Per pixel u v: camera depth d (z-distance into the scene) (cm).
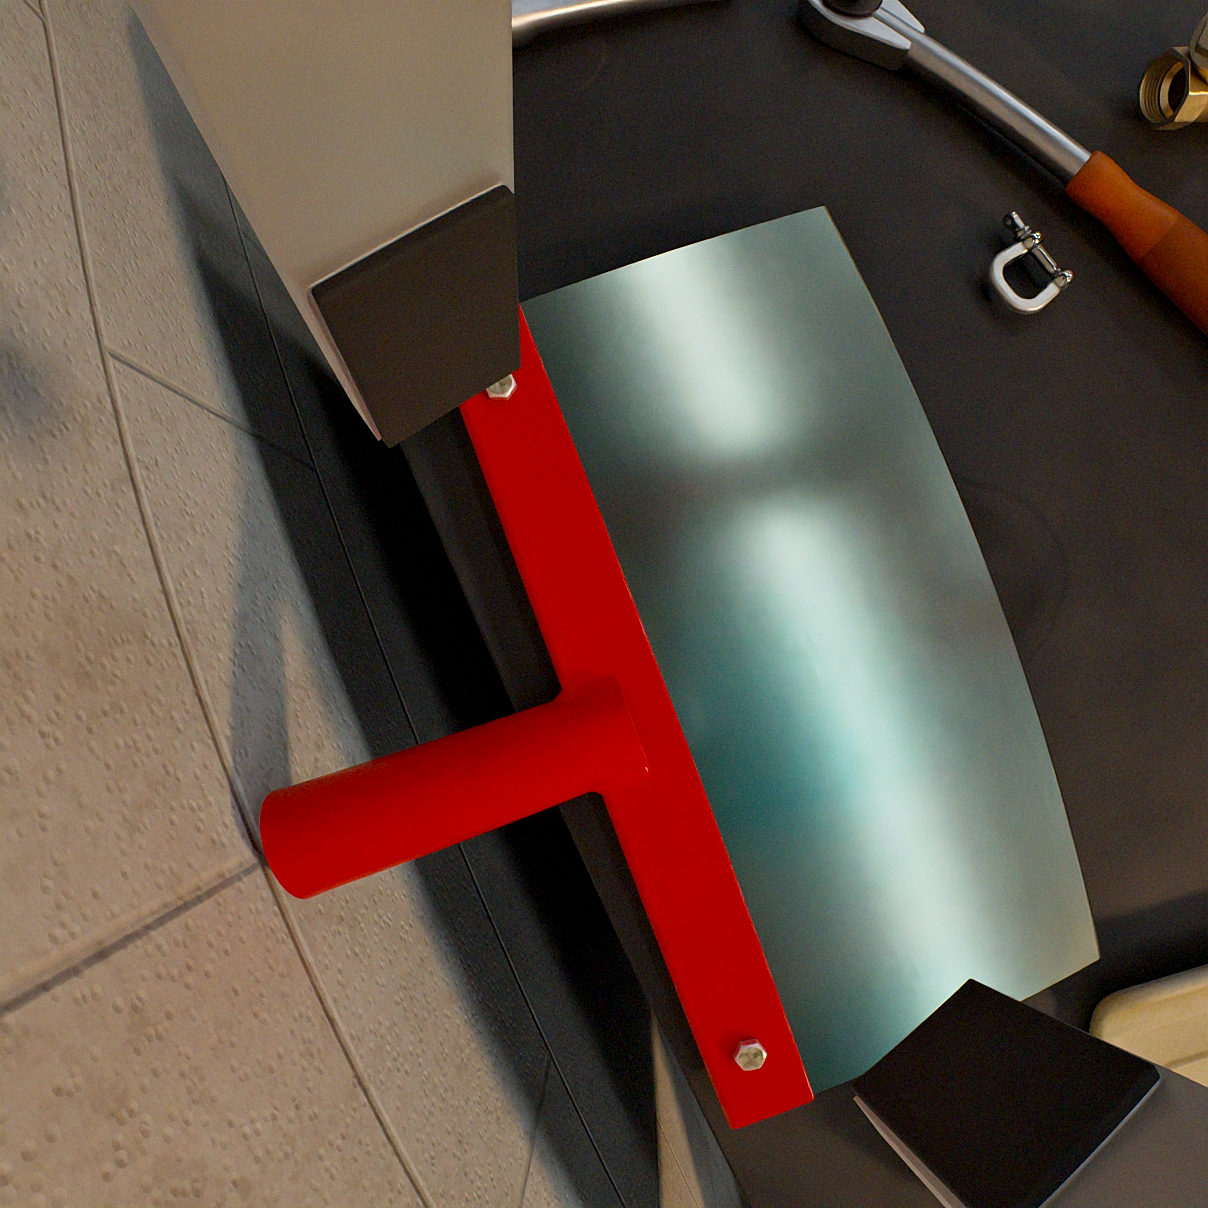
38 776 14.8
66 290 22.5
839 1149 23.1
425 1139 23.7
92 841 15.7
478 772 21.4
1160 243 21.8
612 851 24.3
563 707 22.2
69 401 21.0
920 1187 22.8
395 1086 23.7
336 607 38.7
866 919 22.3
